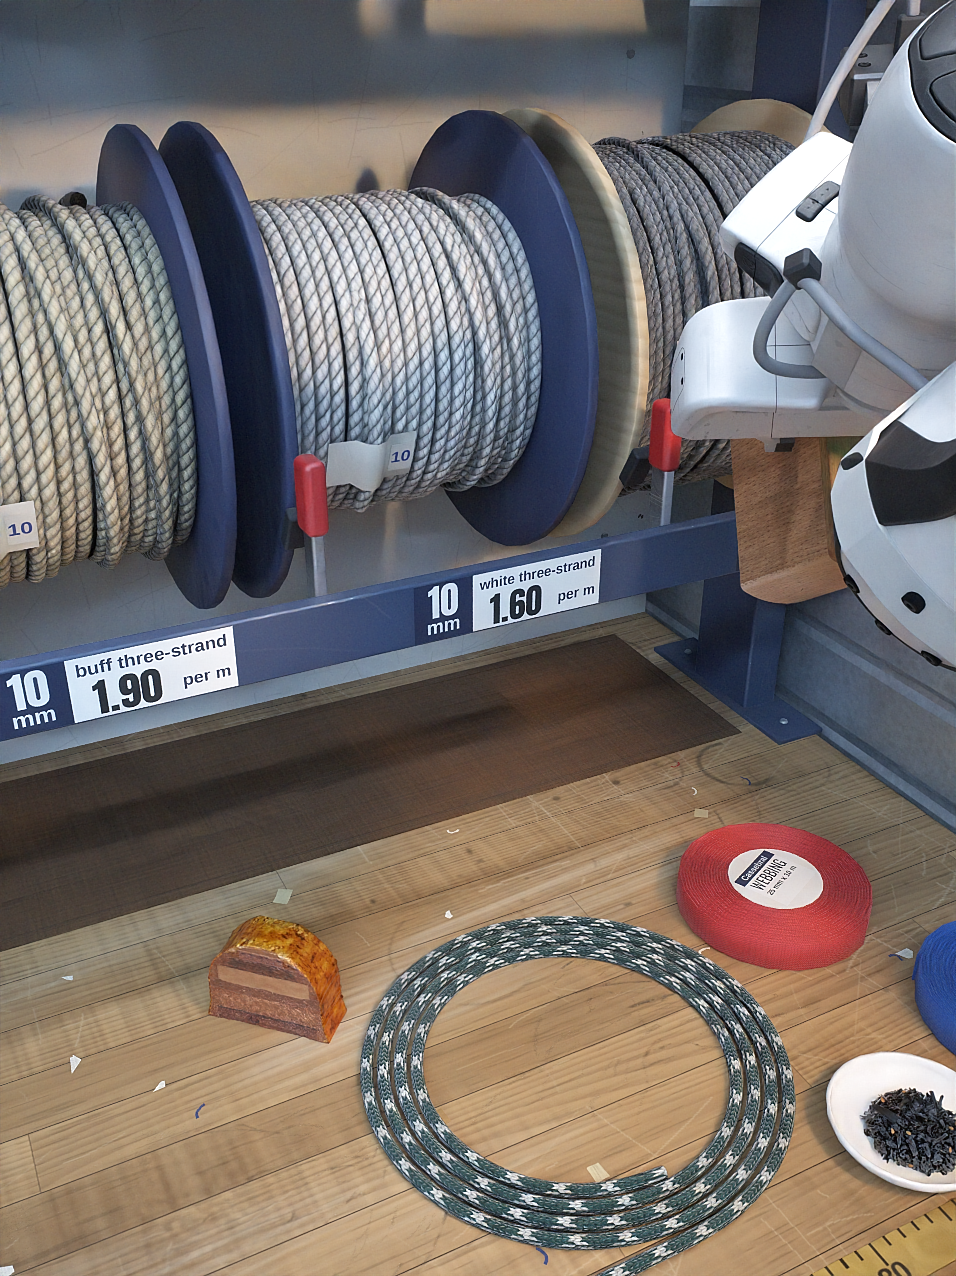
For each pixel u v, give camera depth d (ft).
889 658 3.391
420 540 3.806
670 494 2.601
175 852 3.120
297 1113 2.398
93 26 2.816
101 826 3.217
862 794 3.361
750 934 2.739
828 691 3.656
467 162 2.806
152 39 2.882
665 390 2.744
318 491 2.212
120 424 2.283
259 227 2.586
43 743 3.518
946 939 2.730
